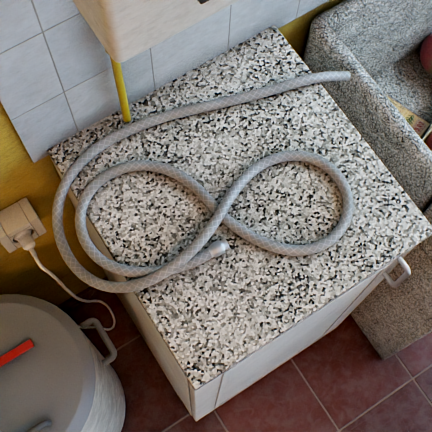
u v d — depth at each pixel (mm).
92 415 1314
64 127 1116
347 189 1111
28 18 854
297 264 1085
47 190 1283
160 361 1675
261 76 1198
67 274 1721
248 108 1176
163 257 1084
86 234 1080
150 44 652
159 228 1100
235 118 1169
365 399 1887
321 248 1079
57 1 859
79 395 1265
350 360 1922
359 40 1414
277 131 1162
